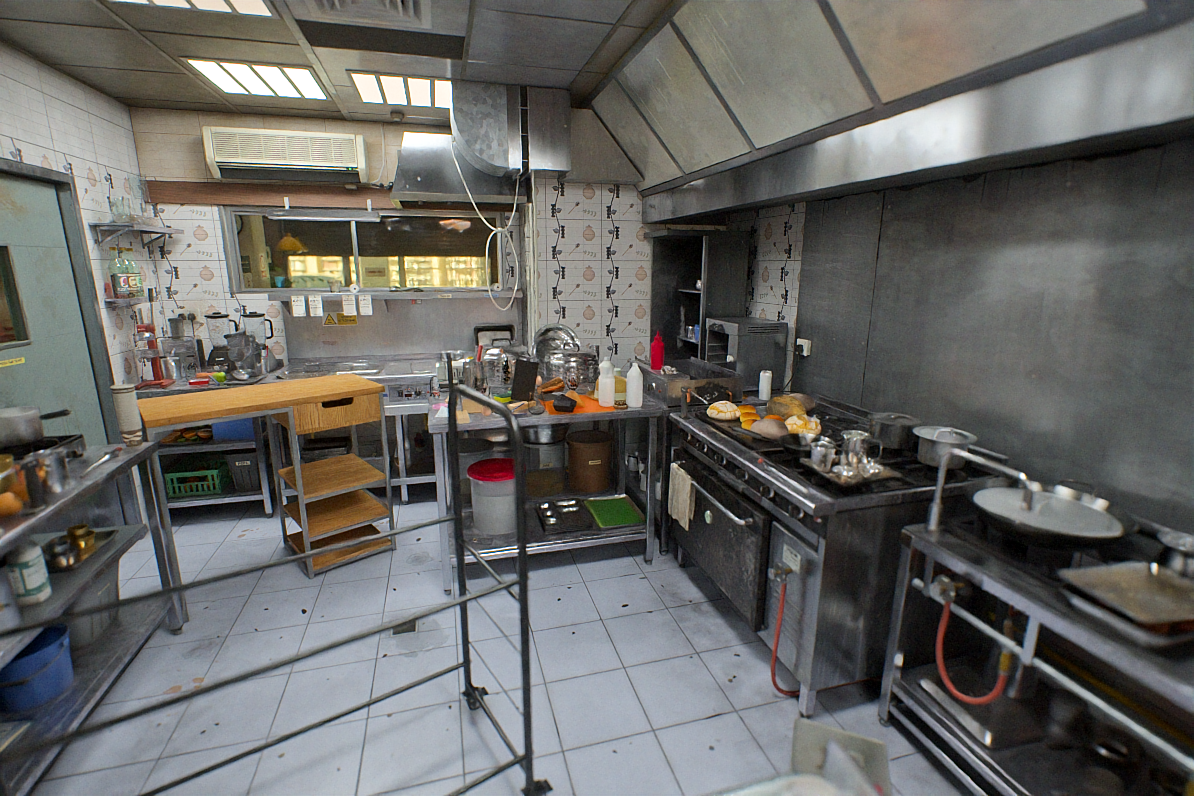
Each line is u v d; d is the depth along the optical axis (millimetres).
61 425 2821
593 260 3840
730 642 2462
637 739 1958
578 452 3540
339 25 2357
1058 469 1935
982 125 1438
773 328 3275
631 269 3925
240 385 3445
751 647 2431
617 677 2253
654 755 1894
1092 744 1635
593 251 3825
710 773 1826
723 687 2200
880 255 2656
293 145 3621
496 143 3157
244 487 3634
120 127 3429
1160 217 1618
